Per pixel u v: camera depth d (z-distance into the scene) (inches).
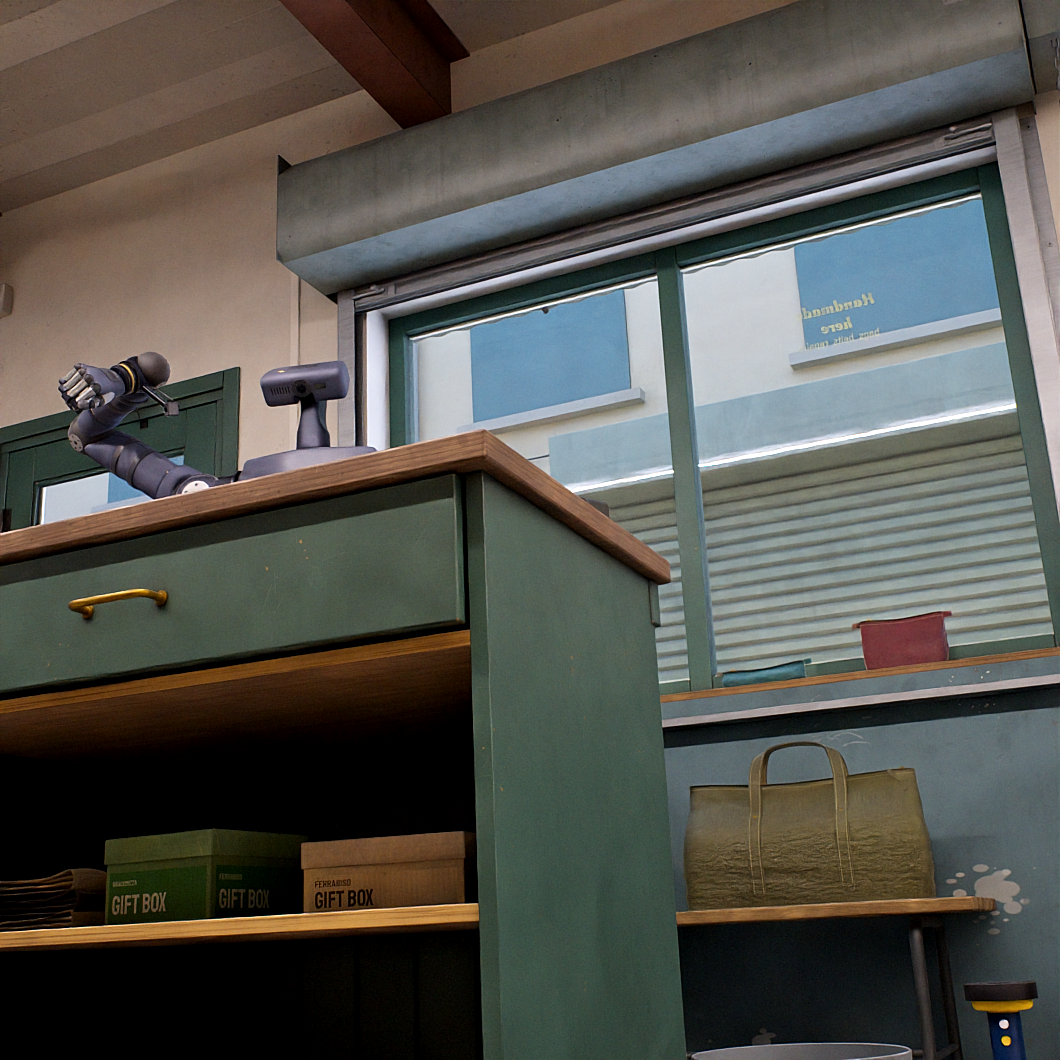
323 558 56.90
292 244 145.79
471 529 54.96
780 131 127.12
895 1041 111.00
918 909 98.30
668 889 68.09
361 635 55.14
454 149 139.53
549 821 55.85
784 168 133.30
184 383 163.47
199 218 170.45
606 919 59.82
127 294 172.48
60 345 175.37
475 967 72.07
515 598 56.40
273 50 156.24
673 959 67.06
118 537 62.15
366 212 142.45
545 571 59.95
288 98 165.03
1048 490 121.92
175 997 79.61
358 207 143.11
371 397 152.57
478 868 50.95
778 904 105.92
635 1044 60.55
